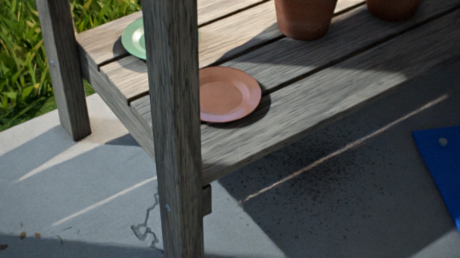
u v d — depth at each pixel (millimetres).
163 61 978
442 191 1474
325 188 1496
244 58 1400
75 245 1395
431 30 1465
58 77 1485
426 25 1477
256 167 1539
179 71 980
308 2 1344
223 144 1236
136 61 1395
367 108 1669
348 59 1398
